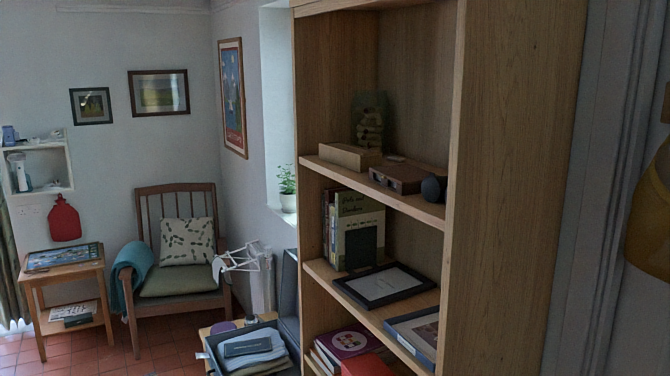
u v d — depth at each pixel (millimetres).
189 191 3395
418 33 1272
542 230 940
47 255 3046
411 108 1346
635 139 819
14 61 2838
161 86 3240
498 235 884
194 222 3323
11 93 2871
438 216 873
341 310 1642
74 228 3176
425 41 1251
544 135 875
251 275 2861
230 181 3390
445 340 890
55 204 3138
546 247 959
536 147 873
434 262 1345
